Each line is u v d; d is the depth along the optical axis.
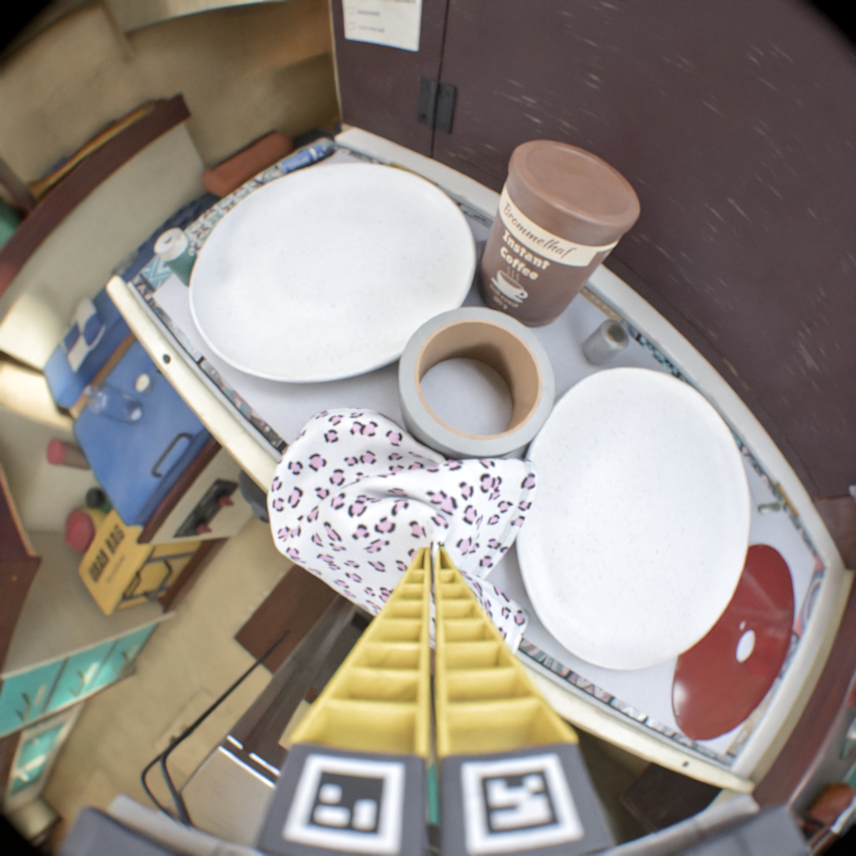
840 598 0.212
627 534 0.200
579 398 0.215
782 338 0.170
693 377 0.247
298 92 0.692
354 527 0.142
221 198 0.679
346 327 0.218
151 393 0.550
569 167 0.143
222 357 0.191
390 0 0.130
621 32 0.091
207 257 0.214
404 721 0.054
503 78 0.164
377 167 0.242
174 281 0.228
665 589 0.193
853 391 0.135
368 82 0.222
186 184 0.622
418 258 0.236
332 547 0.153
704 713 0.174
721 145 0.112
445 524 0.136
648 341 0.251
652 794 0.287
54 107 0.243
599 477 0.208
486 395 0.224
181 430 0.540
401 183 0.247
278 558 0.955
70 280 0.502
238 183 0.633
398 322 0.222
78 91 0.264
